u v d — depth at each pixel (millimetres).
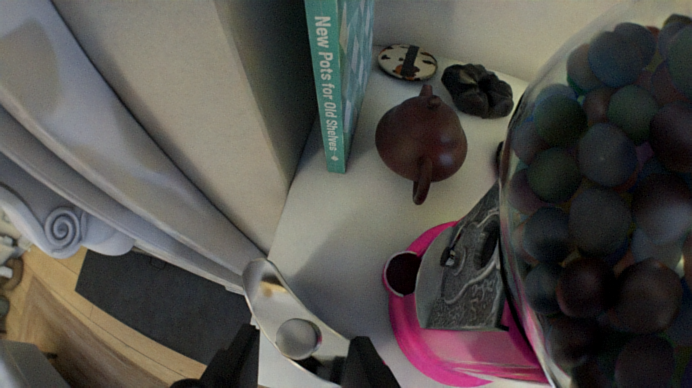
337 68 145
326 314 205
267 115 173
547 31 250
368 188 252
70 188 139
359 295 211
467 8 267
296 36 181
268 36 140
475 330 97
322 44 130
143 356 846
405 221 238
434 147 207
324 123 195
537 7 224
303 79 226
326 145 221
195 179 271
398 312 194
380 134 231
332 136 208
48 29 60
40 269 971
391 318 198
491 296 88
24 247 967
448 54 349
